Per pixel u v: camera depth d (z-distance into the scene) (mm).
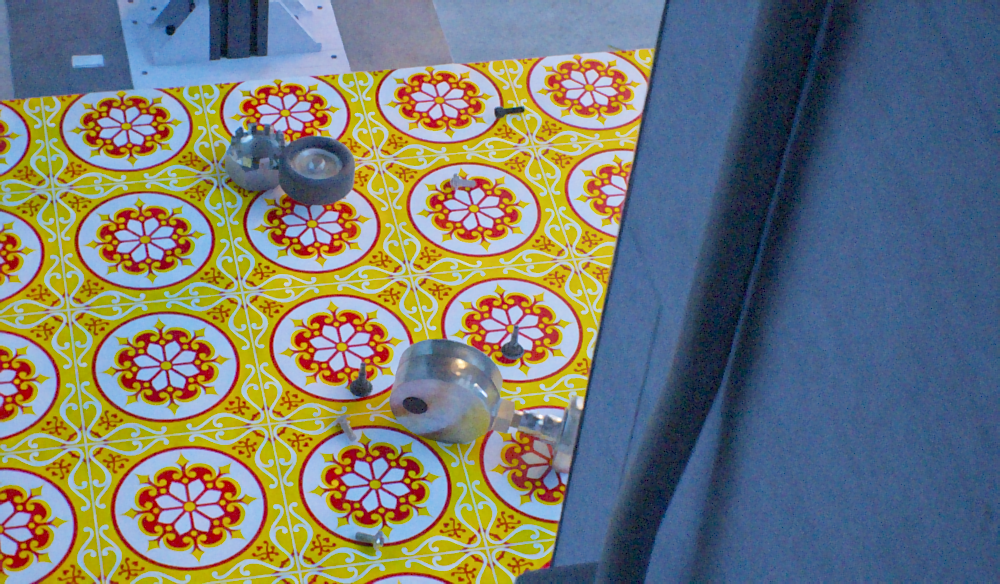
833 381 533
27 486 1451
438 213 1666
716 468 634
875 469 513
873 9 486
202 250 1619
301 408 1518
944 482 475
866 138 497
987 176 438
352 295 1598
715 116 599
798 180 542
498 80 1782
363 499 1465
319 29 2164
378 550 1434
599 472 762
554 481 1489
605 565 668
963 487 465
